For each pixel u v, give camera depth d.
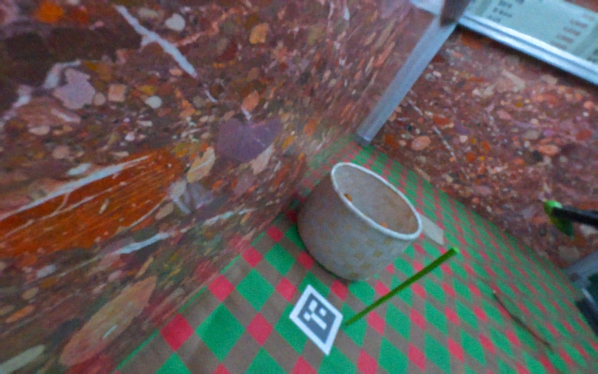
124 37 0.056
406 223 0.460
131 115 0.070
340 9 0.134
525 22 2.250
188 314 0.285
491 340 0.440
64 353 0.125
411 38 0.422
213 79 0.088
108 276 0.114
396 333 0.375
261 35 0.094
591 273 0.800
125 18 0.053
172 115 0.083
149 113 0.075
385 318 0.390
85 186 0.072
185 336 0.266
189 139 0.099
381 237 0.360
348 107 0.343
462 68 0.880
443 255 0.250
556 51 0.707
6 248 0.063
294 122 0.193
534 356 0.448
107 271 0.110
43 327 0.097
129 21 0.054
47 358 0.114
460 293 0.518
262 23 0.091
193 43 0.072
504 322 0.496
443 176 1.019
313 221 0.428
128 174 0.084
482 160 0.925
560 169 0.803
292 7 0.099
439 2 0.428
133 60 0.061
